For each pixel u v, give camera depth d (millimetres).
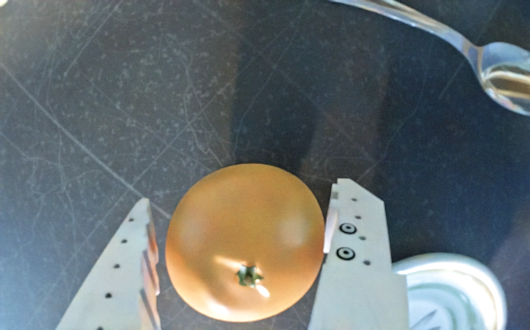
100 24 126
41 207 135
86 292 67
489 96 120
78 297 65
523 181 128
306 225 90
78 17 126
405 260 111
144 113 129
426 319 126
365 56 125
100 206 134
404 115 127
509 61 118
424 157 129
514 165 128
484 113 126
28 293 140
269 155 130
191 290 86
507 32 122
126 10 126
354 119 128
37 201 134
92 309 63
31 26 127
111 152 131
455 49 124
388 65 125
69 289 138
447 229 131
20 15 126
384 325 52
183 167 131
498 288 109
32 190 134
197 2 125
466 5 121
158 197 132
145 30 126
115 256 80
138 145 131
